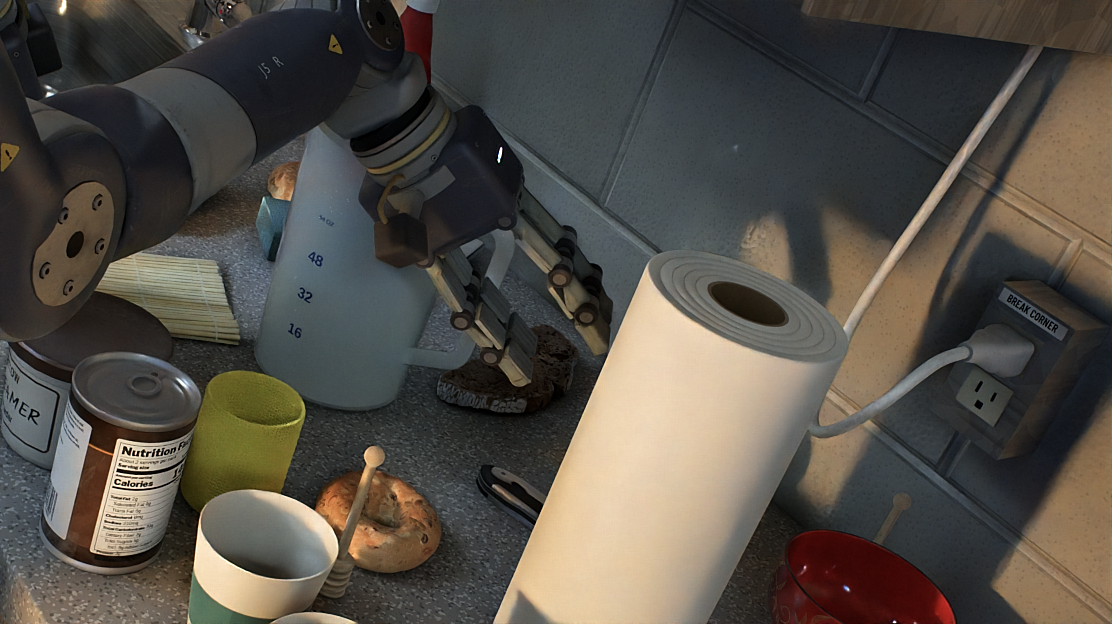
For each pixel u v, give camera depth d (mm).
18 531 885
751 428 762
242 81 738
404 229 847
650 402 773
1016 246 1025
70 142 581
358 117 880
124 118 655
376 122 875
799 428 779
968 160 1051
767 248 1194
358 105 877
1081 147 984
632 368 781
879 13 779
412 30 1389
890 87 1095
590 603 826
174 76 714
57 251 593
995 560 1053
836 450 1155
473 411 1176
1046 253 1009
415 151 876
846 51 1122
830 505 1162
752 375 745
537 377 1230
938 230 1072
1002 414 987
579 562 823
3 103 524
